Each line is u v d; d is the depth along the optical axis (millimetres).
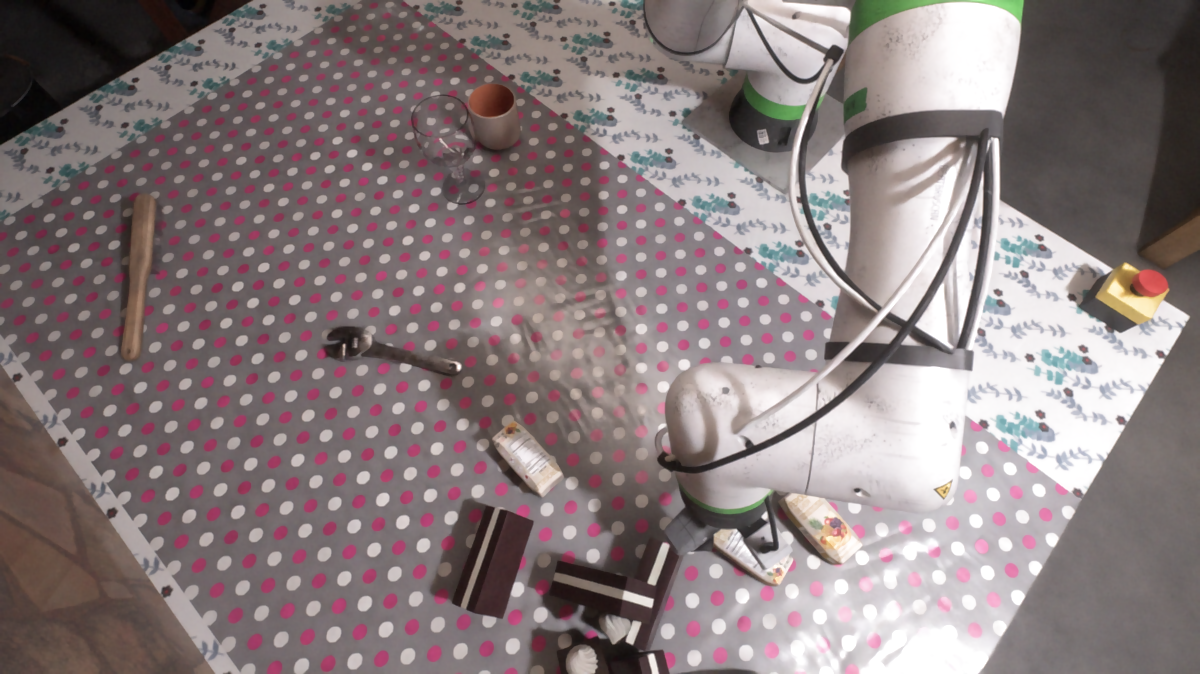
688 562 737
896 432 418
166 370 841
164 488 773
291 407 819
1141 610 1447
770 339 862
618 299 888
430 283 899
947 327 418
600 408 819
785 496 748
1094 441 801
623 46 1109
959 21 407
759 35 752
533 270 909
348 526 754
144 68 1084
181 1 2209
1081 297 892
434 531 752
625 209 956
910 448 415
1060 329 870
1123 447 1612
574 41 1114
